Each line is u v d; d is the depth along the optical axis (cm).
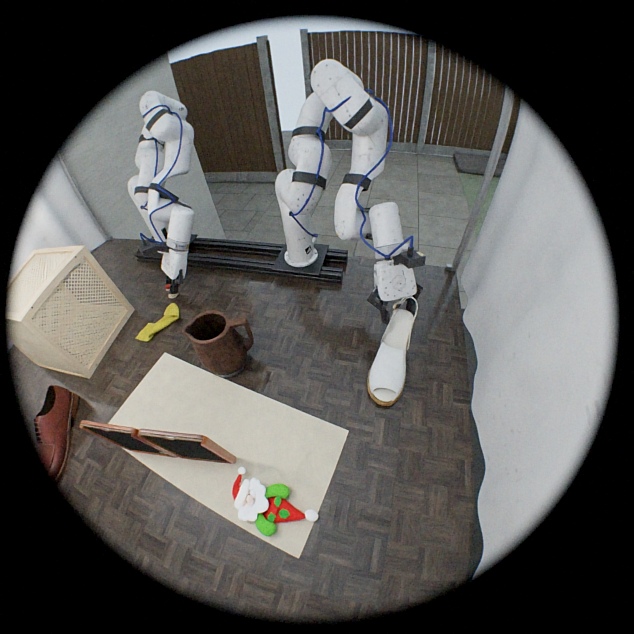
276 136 317.5
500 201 65.7
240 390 72.3
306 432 64.0
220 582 44.9
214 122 321.8
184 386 74.2
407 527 49.6
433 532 48.4
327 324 84.6
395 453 59.3
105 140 119.4
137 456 62.1
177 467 60.2
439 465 56.7
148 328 88.9
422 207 302.1
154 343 85.0
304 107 64.0
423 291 90.6
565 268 37.0
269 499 54.1
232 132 328.3
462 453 57.7
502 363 53.9
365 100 51.5
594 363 28.9
